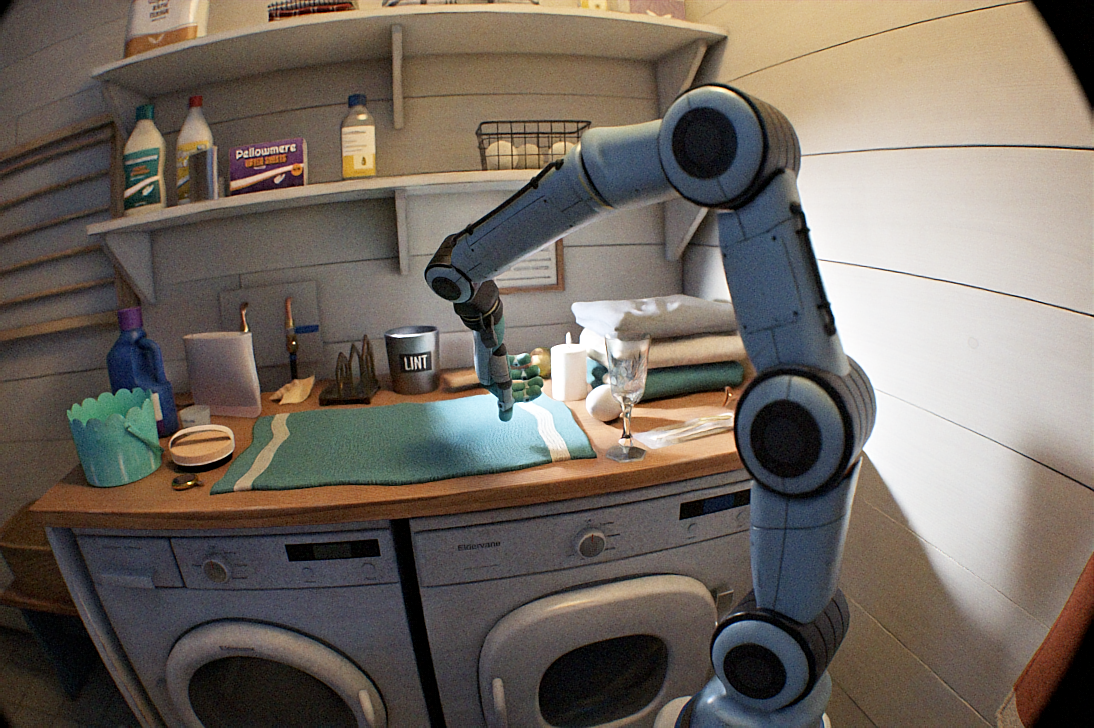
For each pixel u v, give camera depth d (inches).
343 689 32.31
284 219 50.20
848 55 28.79
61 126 41.49
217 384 42.57
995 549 21.10
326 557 31.60
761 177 15.95
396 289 54.10
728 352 43.89
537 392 37.18
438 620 33.43
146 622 30.39
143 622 30.35
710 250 52.92
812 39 31.85
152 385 37.69
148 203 39.72
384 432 38.92
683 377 43.72
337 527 31.42
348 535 31.61
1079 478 15.58
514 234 25.65
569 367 44.15
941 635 24.33
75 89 40.85
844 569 35.13
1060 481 16.90
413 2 37.75
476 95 51.03
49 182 42.26
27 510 46.15
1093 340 14.78
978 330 22.79
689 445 34.80
